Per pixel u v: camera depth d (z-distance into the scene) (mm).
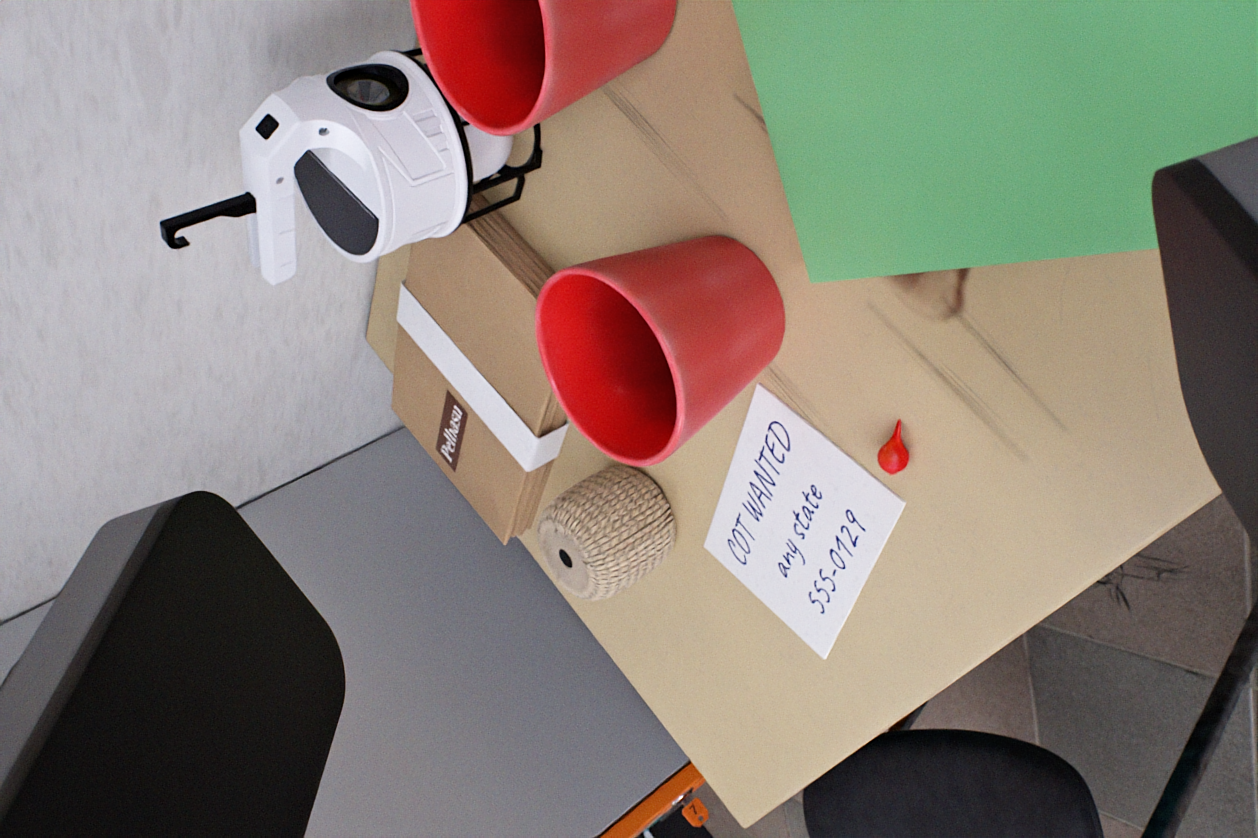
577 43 497
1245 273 51
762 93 519
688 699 823
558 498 722
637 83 594
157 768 67
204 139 689
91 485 899
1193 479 447
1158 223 64
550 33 482
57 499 883
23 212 641
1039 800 1197
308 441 1083
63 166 635
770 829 2576
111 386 817
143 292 761
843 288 544
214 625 76
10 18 544
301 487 1117
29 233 656
